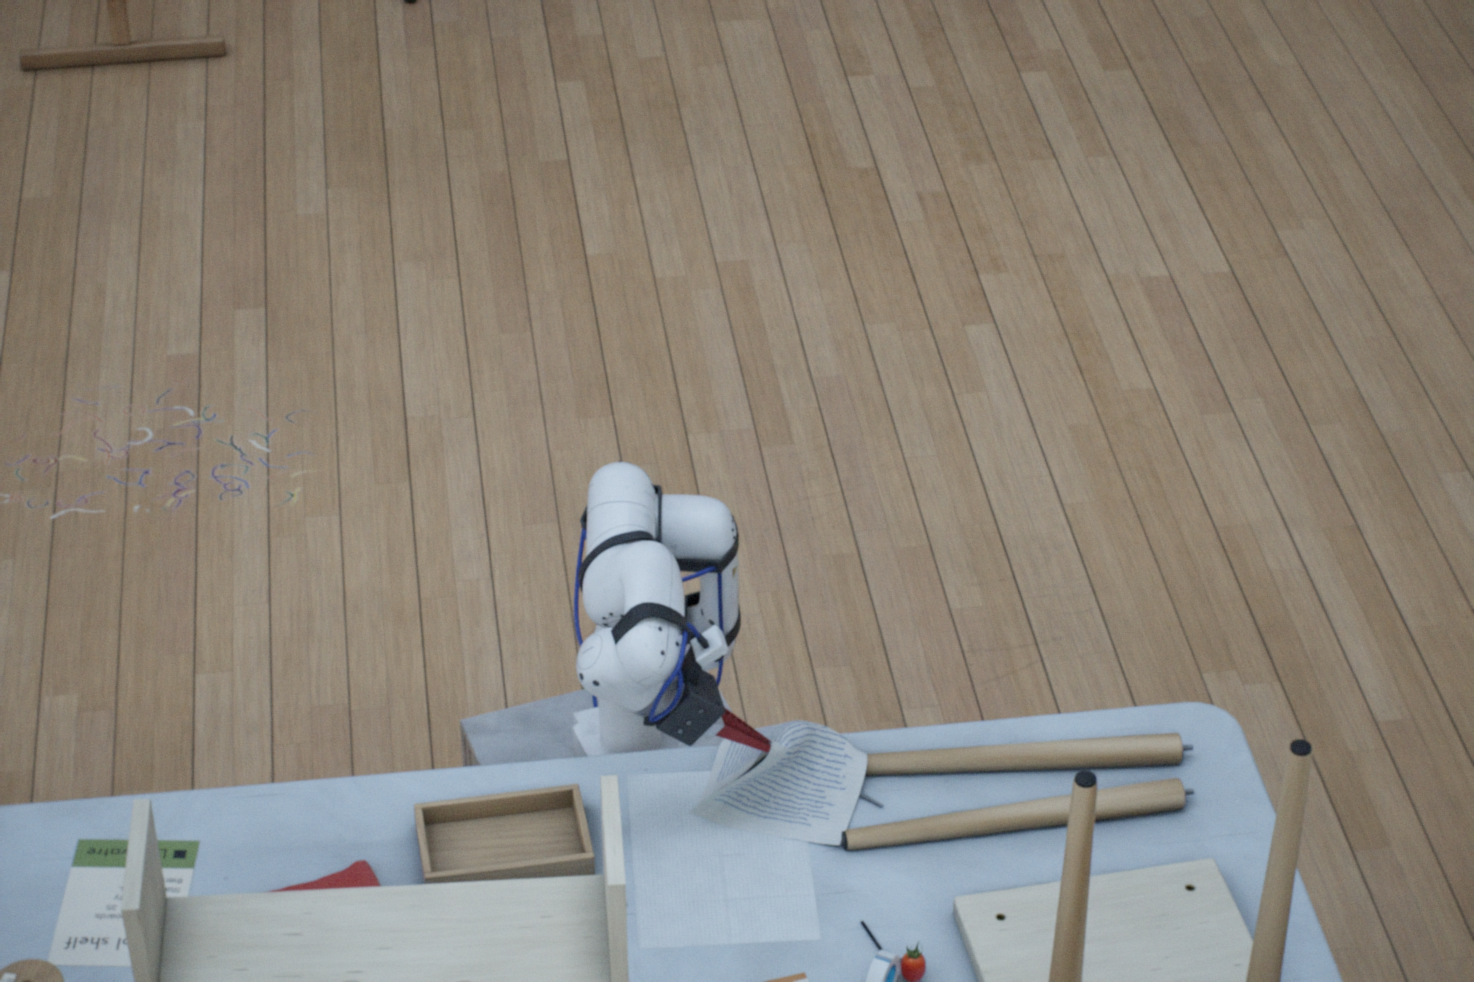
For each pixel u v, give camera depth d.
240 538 5.228
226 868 3.507
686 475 5.382
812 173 6.234
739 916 3.449
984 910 3.420
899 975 3.374
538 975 3.017
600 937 3.061
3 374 5.633
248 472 5.384
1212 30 6.756
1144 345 5.724
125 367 5.653
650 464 5.408
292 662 4.958
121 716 4.845
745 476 5.380
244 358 5.678
